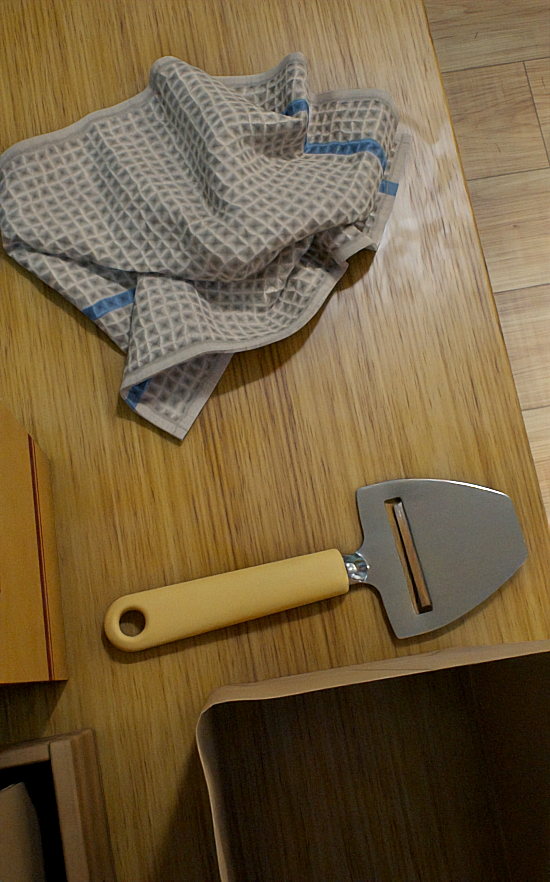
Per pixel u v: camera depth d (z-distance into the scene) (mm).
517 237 1575
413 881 571
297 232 596
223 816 470
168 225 609
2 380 620
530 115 1617
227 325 615
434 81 669
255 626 596
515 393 630
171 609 581
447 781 582
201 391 620
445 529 603
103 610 595
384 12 678
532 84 1628
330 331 633
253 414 621
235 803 576
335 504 612
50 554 572
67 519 605
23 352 624
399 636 591
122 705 585
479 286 642
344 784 580
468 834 577
